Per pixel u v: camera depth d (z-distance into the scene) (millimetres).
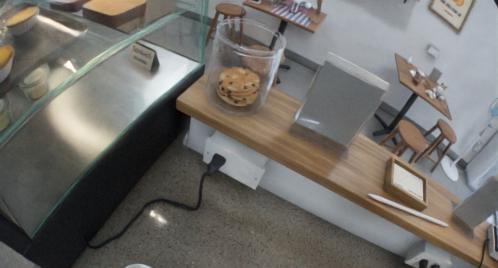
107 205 417
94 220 389
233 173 517
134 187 505
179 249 449
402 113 2074
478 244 369
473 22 1399
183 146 598
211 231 487
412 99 1938
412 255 455
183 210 501
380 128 2339
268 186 562
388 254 519
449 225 390
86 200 344
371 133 2250
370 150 469
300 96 2329
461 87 1877
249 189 565
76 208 324
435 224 386
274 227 520
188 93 456
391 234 485
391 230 477
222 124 431
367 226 504
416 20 1776
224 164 510
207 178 560
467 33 1513
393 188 398
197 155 592
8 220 186
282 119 465
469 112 1960
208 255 454
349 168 427
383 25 1994
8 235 186
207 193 537
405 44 1991
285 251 490
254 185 512
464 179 2236
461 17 1454
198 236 474
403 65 1889
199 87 472
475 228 399
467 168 2202
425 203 385
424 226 378
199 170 568
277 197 567
